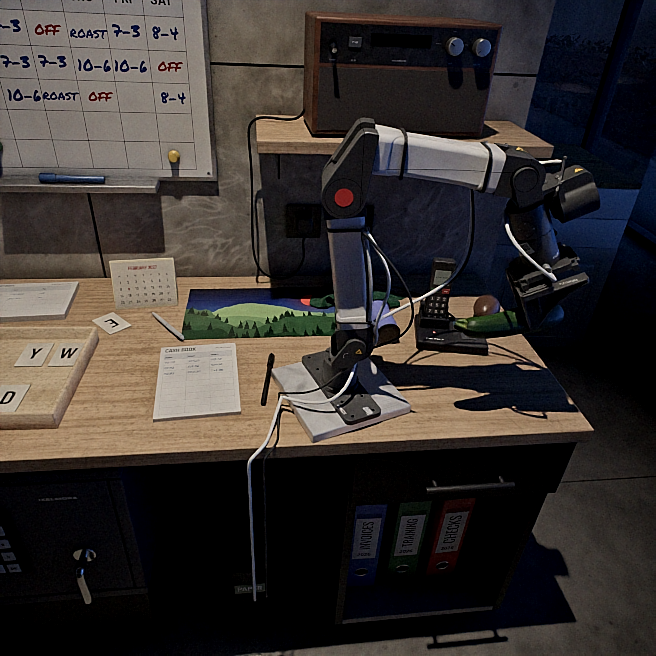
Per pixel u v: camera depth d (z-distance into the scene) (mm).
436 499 1039
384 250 1370
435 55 955
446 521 1253
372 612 1308
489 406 984
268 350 1097
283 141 977
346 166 715
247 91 1125
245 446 871
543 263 813
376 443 898
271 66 1109
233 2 1034
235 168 1211
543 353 2453
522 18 1109
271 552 1494
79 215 1228
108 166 1161
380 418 928
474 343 1116
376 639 1350
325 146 990
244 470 1757
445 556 1335
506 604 1444
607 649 1357
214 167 1190
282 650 1317
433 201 1311
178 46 1051
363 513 1202
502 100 1197
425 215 1329
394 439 901
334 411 925
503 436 926
